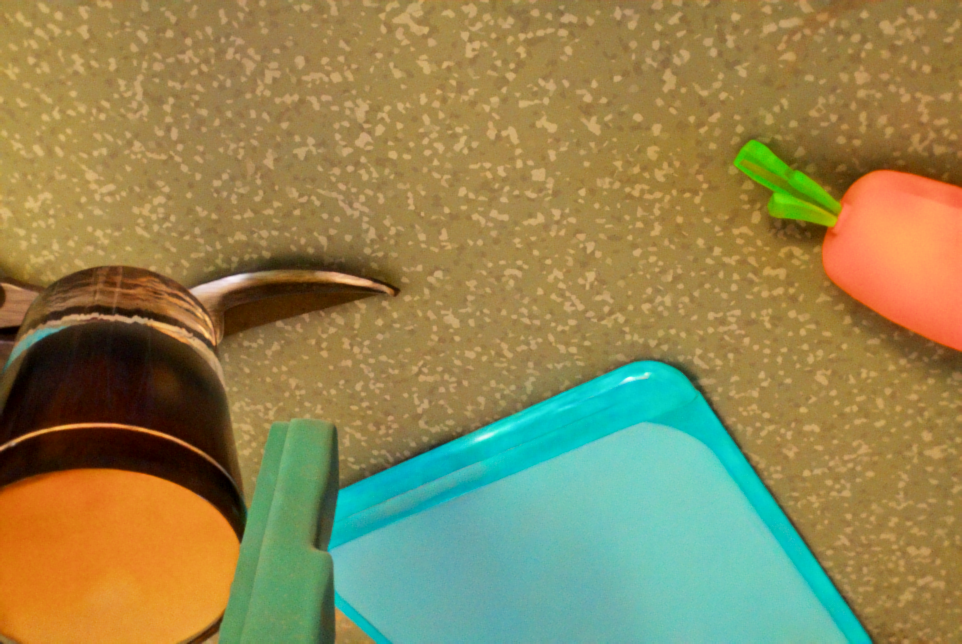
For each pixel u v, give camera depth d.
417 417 0.477
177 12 0.393
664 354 0.440
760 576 0.489
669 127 0.388
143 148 0.425
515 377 0.457
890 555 0.479
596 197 0.407
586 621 0.521
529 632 0.531
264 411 0.488
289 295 0.444
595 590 0.509
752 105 0.379
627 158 0.397
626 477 0.469
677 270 0.419
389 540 0.512
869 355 0.426
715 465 0.460
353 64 0.393
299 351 0.467
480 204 0.416
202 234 0.442
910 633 0.502
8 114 0.426
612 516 0.483
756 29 0.365
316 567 0.196
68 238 0.453
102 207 0.443
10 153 0.435
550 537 0.495
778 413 0.447
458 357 0.456
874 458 0.452
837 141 0.382
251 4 0.387
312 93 0.402
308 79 0.399
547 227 0.417
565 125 0.394
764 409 0.447
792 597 0.493
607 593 0.509
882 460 0.452
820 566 0.489
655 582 0.500
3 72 0.416
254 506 0.208
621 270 0.422
